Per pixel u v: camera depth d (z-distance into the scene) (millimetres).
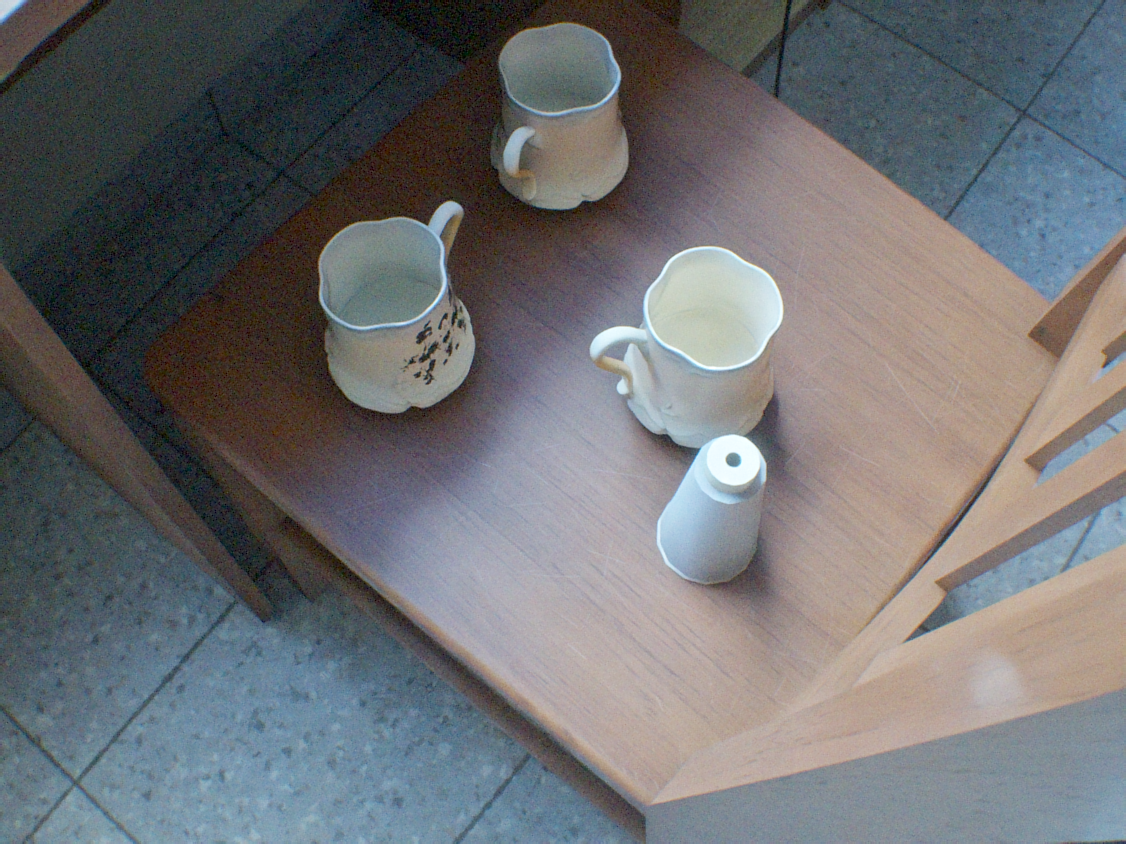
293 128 1313
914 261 725
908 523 658
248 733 1050
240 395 686
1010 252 1256
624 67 783
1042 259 1253
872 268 723
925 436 679
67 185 1154
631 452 674
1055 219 1274
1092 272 624
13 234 1128
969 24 1386
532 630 633
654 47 790
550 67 709
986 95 1342
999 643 242
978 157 1305
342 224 733
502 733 1054
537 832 1019
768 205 740
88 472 1149
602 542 653
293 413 682
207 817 1019
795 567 648
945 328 707
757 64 1335
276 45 1291
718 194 743
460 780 1037
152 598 1099
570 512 660
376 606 895
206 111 1261
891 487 666
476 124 763
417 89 1335
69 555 1114
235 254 1248
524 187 706
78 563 1111
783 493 665
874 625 512
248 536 1124
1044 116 1332
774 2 1289
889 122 1322
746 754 437
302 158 1297
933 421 682
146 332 1211
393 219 623
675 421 646
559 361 696
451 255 724
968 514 553
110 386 1186
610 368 625
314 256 723
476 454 673
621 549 651
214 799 1026
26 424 1169
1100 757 183
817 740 339
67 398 640
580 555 650
